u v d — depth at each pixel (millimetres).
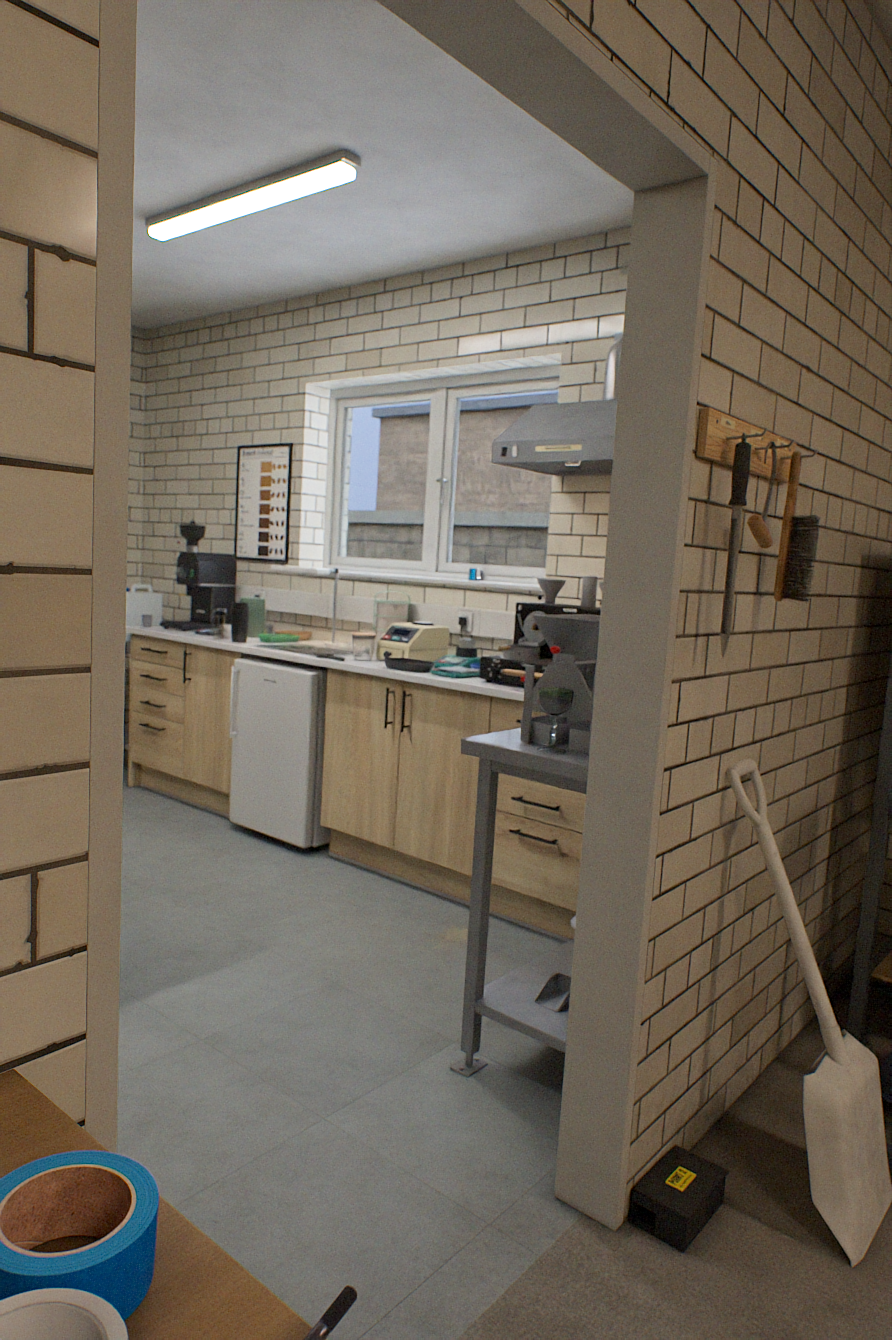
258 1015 2631
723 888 2089
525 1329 1601
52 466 765
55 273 747
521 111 2686
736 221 1718
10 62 701
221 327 5206
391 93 2627
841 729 2673
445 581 4199
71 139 744
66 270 754
